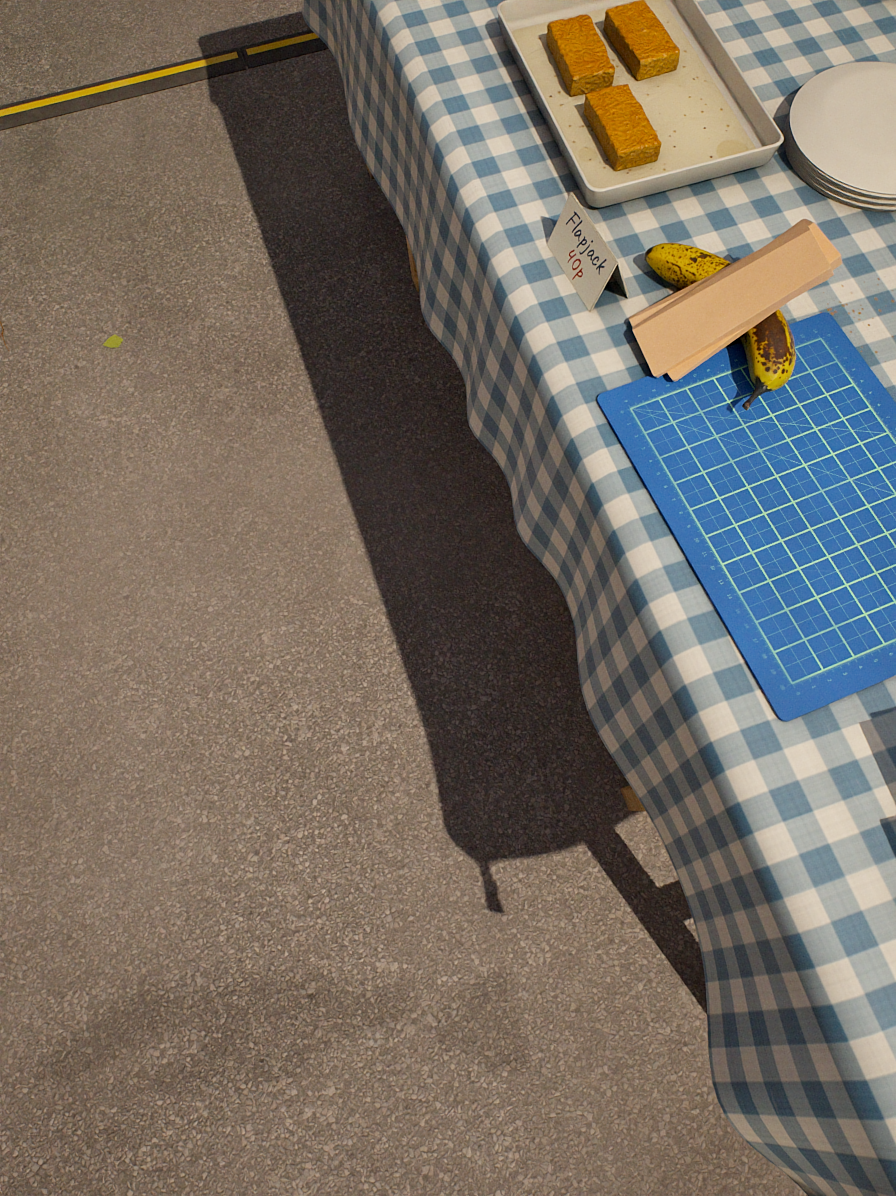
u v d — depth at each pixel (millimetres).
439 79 891
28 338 1708
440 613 1466
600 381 745
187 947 1276
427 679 1422
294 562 1509
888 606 657
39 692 1431
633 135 819
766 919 617
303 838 1331
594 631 789
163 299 1736
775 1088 631
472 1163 1164
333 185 1841
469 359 937
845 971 566
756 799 611
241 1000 1247
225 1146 1179
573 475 746
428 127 878
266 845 1328
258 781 1366
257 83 1965
